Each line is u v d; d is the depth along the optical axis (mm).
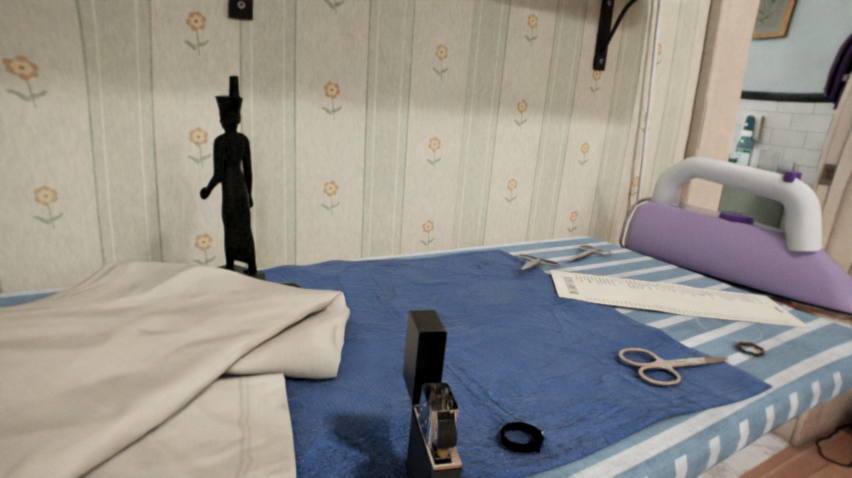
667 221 636
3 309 308
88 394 228
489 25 581
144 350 263
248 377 271
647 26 716
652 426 275
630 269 562
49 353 251
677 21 747
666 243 631
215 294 332
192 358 259
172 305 321
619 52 701
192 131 451
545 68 640
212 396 259
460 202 630
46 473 184
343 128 524
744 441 291
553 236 735
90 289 344
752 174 565
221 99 358
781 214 2201
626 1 681
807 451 1602
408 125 562
